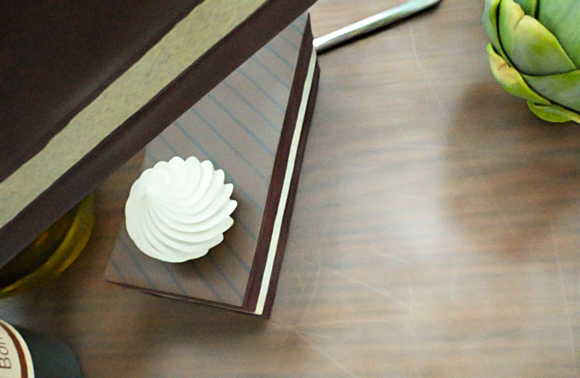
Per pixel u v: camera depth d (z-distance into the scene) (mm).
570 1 117
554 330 163
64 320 197
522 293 170
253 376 174
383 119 212
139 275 155
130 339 188
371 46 231
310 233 194
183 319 188
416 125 207
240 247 152
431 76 217
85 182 52
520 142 195
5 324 163
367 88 220
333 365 170
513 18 129
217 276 150
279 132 166
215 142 169
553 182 185
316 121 217
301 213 199
